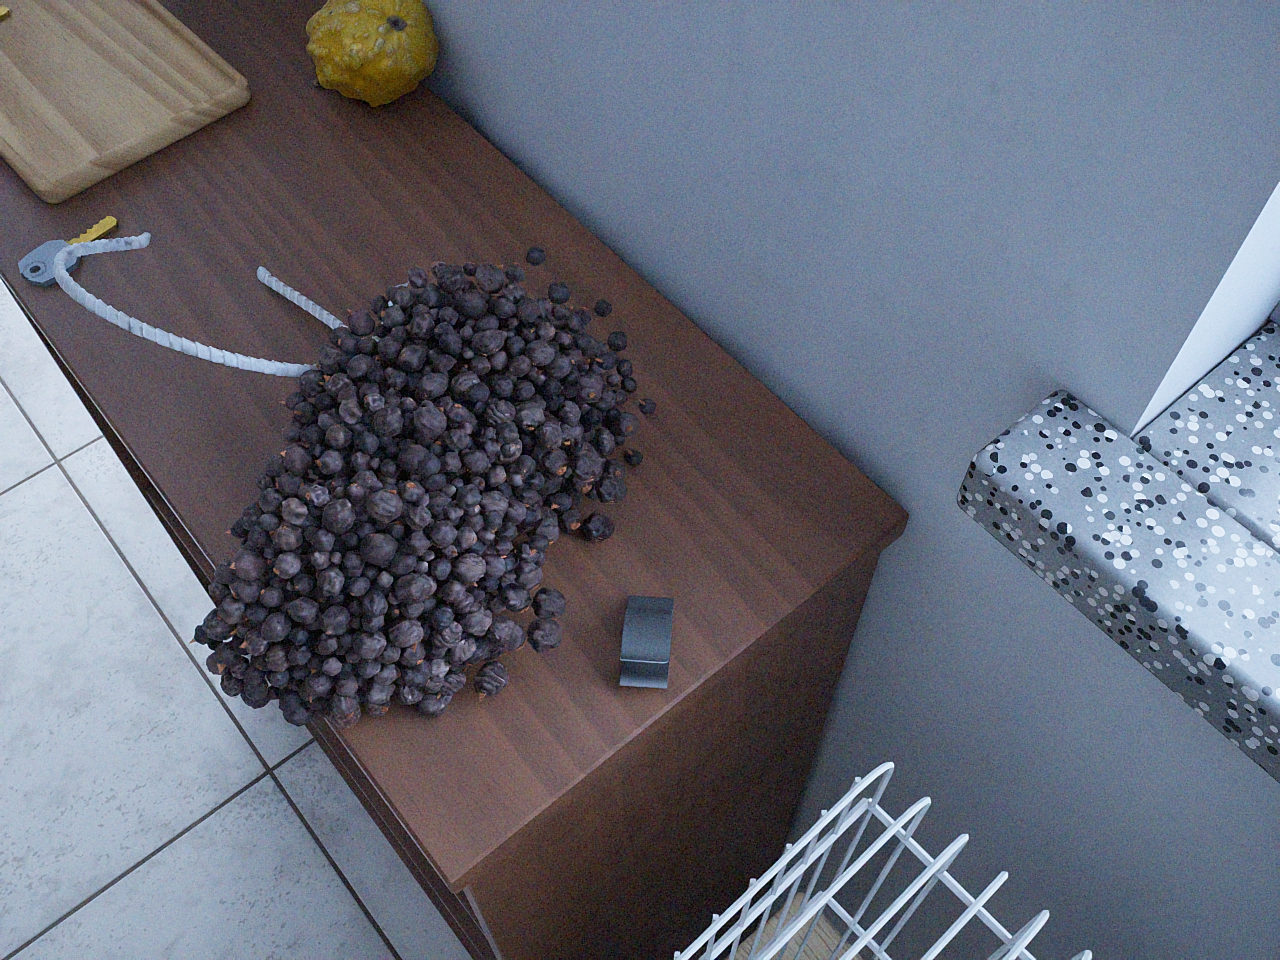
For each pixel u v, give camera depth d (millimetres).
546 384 477
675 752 563
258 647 429
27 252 619
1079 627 500
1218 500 397
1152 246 360
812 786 878
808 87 445
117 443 1118
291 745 1412
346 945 1288
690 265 591
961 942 814
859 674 702
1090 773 558
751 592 510
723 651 495
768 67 457
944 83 390
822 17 419
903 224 446
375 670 434
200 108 661
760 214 517
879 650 663
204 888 1321
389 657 430
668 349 584
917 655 630
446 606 430
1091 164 361
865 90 422
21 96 679
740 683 559
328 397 482
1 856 1340
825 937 625
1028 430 412
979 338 448
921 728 676
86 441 1654
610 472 497
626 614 482
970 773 658
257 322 593
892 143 426
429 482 442
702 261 579
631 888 696
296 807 1371
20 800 1375
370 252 619
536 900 572
